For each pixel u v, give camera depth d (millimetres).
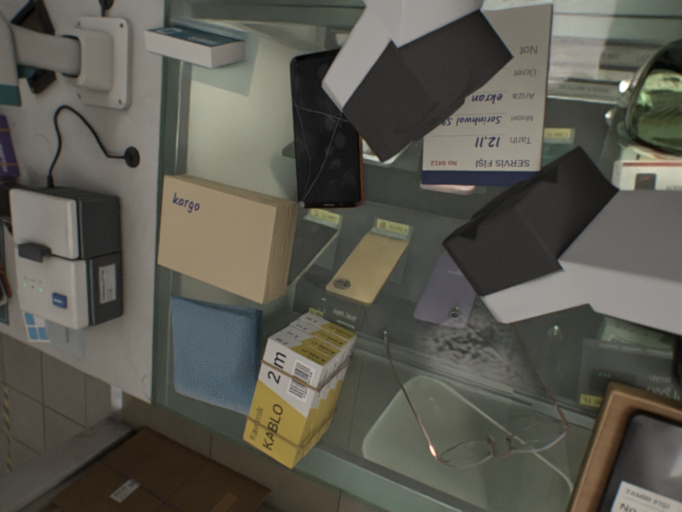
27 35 495
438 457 474
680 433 387
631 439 404
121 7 572
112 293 644
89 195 609
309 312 536
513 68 392
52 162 645
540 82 386
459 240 66
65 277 591
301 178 497
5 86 470
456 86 58
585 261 54
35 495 1809
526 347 417
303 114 483
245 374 590
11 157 708
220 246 518
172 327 633
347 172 474
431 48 59
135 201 623
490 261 64
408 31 55
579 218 60
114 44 570
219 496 1857
